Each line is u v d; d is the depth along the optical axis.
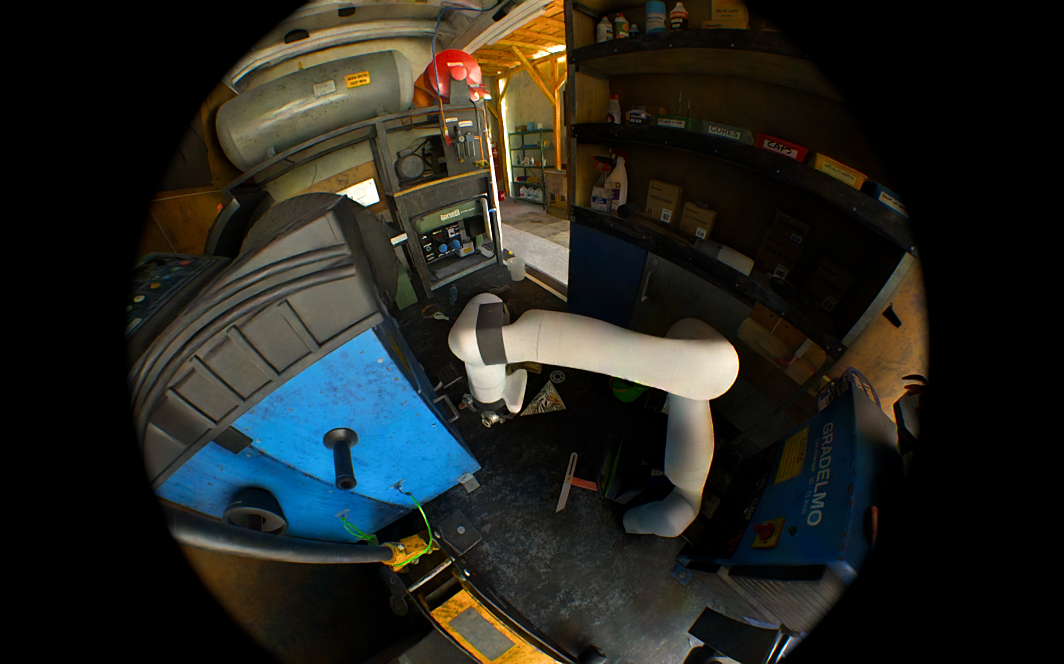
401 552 0.384
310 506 0.326
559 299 1.439
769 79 0.181
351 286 0.206
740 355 0.651
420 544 0.444
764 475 0.398
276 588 0.174
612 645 0.322
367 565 0.497
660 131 0.433
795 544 0.155
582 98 0.575
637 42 0.279
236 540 0.085
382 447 0.394
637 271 0.796
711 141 0.348
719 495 0.573
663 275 0.711
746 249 0.594
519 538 0.607
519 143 4.547
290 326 0.175
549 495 0.704
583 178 0.827
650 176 0.752
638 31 0.305
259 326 0.147
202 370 0.103
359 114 0.672
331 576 0.347
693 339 0.229
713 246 0.525
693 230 0.690
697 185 0.620
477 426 0.904
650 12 0.215
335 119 0.607
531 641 0.318
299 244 0.146
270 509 0.198
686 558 0.424
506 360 0.309
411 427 0.420
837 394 0.286
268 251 0.126
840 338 0.297
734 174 0.482
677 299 0.708
